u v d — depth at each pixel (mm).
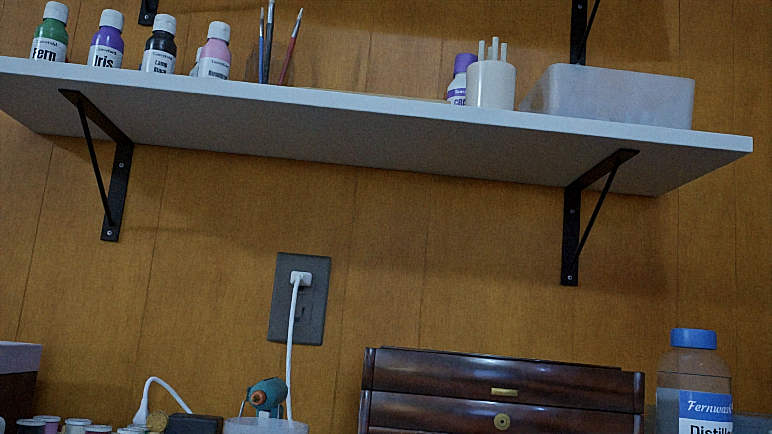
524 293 885
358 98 690
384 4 950
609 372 620
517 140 735
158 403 831
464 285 882
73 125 832
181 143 868
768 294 905
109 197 869
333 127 748
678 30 971
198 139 843
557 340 876
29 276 850
